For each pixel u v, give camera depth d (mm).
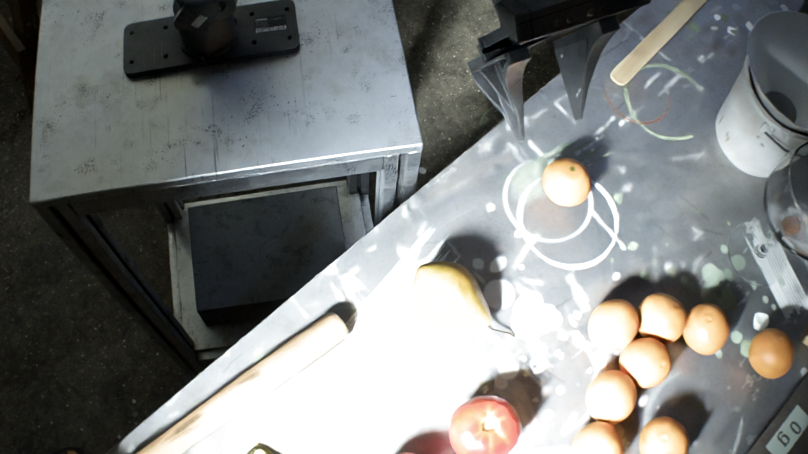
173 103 826
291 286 1430
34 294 1639
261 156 808
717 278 806
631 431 739
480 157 843
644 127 871
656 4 945
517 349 765
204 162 801
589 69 695
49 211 797
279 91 839
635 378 724
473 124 1871
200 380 733
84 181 784
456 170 835
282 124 823
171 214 1563
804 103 812
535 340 769
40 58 840
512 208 823
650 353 719
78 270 1669
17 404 1541
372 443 722
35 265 1665
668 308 738
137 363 1600
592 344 772
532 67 1946
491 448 675
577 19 583
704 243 822
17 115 1807
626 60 902
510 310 780
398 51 867
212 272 1430
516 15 562
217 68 846
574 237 815
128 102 823
